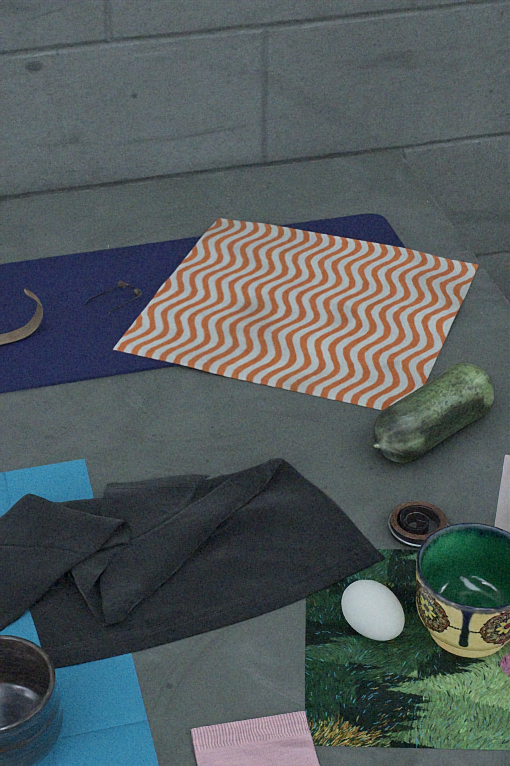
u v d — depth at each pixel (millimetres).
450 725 1011
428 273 1505
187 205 1637
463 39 1790
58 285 1490
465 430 1291
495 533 1079
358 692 1037
